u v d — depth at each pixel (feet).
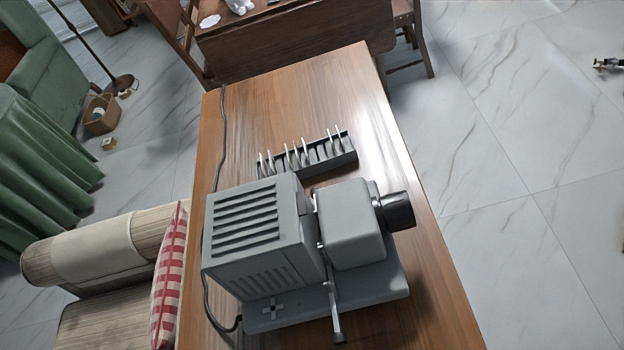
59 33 13.995
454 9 8.652
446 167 6.132
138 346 4.036
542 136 5.996
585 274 4.626
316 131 2.680
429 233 1.985
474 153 6.150
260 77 3.268
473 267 5.068
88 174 7.818
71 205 7.621
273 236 1.529
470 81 7.142
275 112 2.930
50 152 7.142
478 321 4.660
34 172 6.733
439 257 1.895
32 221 6.795
